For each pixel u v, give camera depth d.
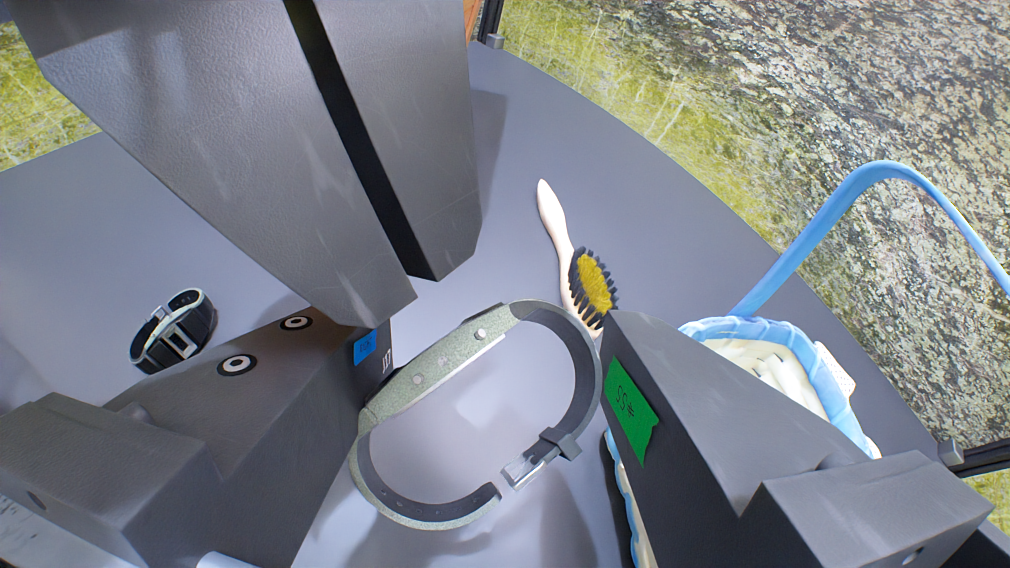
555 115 0.507
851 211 0.340
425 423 0.220
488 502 0.081
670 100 0.475
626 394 0.077
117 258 0.214
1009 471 0.218
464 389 0.240
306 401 0.053
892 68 0.233
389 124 0.055
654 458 0.059
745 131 0.411
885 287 0.334
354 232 0.054
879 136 0.277
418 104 0.058
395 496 0.086
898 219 0.294
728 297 0.360
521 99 0.516
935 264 0.272
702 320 0.169
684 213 0.433
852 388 0.285
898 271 0.314
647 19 0.428
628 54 0.483
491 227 0.334
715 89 0.414
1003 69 0.154
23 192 0.212
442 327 0.263
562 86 0.591
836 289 0.395
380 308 0.059
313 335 0.069
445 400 0.232
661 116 0.500
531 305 0.094
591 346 0.098
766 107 0.372
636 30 0.450
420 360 0.077
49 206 0.215
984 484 0.238
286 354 0.061
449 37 0.059
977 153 0.199
